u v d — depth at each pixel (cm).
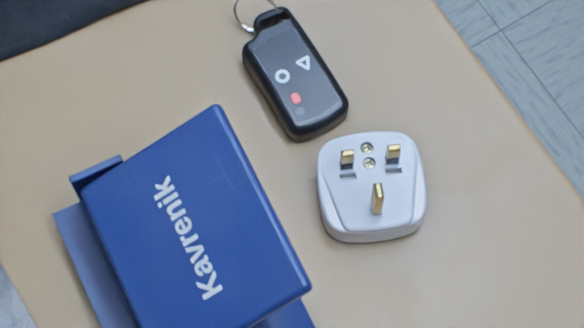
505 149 60.2
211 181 52.4
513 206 59.1
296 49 60.5
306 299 57.5
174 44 62.4
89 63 62.0
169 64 62.0
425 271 58.0
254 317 50.7
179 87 61.5
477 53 146.5
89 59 62.1
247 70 61.8
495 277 57.9
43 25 62.5
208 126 53.0
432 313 57.3
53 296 57.7
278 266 50.7
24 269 58.2
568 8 148.6
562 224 58.8
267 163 60.0
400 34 62.5
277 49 60.5
